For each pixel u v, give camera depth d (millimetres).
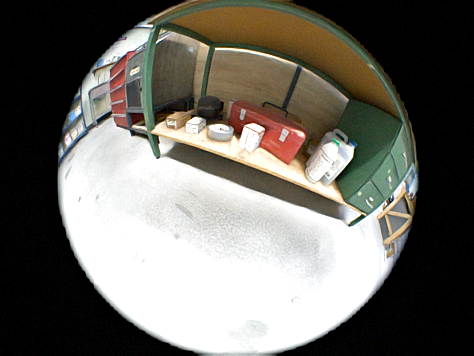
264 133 487
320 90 547
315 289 239
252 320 149
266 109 482
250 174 700
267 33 200
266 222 492
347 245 422
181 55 397
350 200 384
